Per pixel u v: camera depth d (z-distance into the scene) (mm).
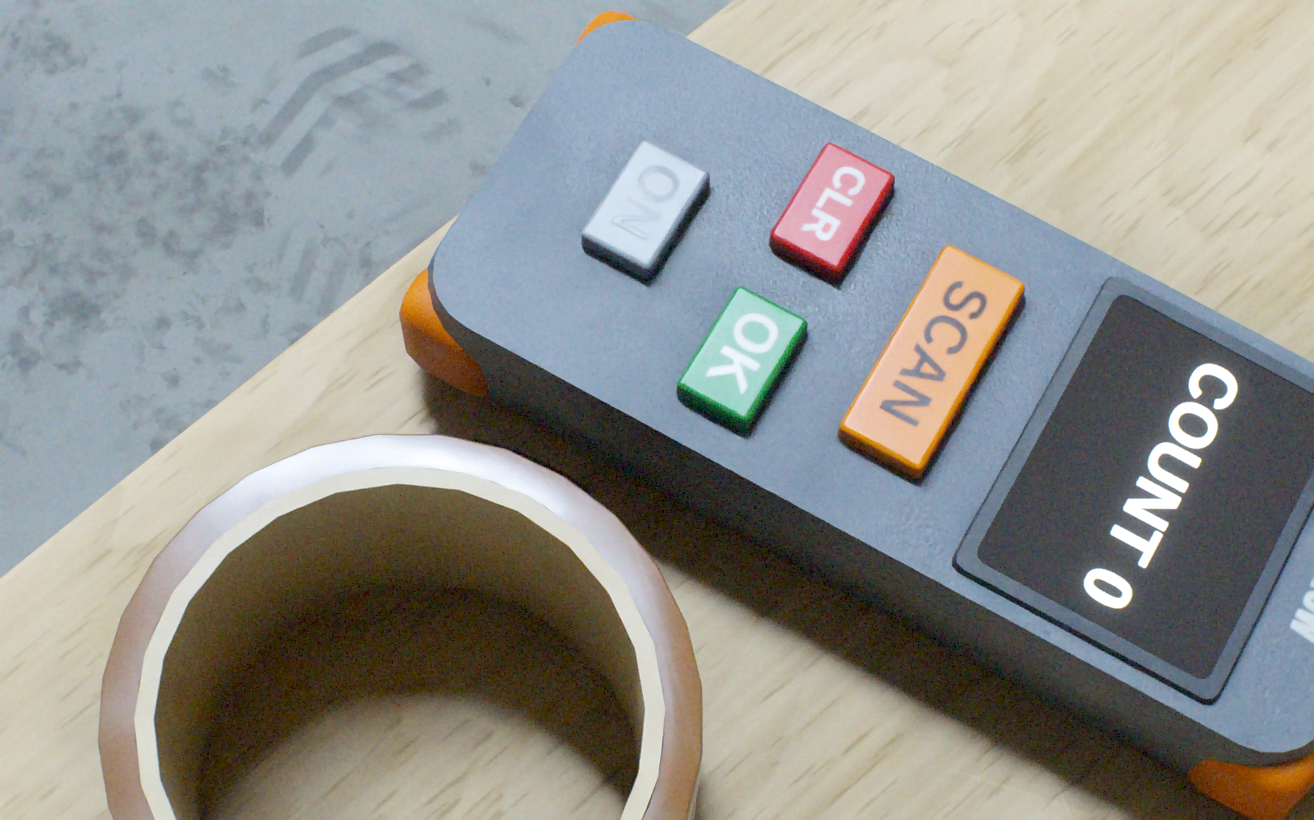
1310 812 447
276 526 419
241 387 478
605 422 448
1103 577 432
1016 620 430
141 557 464
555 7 1531
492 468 420
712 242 456
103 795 446
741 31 508
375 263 1465
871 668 457
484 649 458
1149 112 502
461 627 460
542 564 432
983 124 500
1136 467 439
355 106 1504
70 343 1444
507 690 455
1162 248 490
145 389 1433
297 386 477
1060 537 434
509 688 455
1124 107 502
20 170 1486
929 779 449
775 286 453
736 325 445
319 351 480
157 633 408
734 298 448
